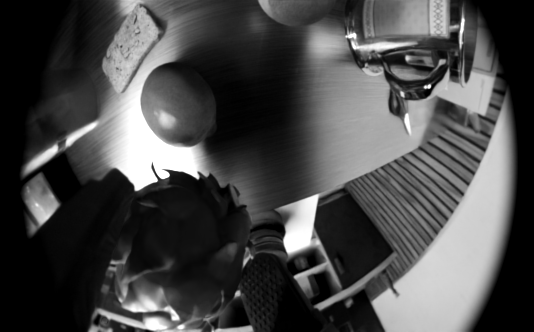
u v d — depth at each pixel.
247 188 0.179
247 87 0.129
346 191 1.587
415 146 0.248
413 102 0.185
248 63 0.119
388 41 0.081
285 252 0.377
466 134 0.269
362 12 0.090
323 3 0.067
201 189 0.076
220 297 0.058
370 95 0.160
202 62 0.108
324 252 1.073
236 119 0.140
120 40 0.065
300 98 0.144
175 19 0.083
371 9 0.079
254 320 0.064
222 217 0.069
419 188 0.617
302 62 0.128
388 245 0.904
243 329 0.668
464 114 0.180
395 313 0.706
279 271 0.074
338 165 0.199
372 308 1.031
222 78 0.120
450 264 0.327
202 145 0.143
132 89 0.096
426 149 0.540
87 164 0.102
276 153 0.167
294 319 0.052
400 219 0.797
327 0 0.065
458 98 0.131
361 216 1.226
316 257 1.283
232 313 0.993
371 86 0.154
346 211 1.322
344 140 0.182
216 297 0.051
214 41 0.103
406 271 0.683
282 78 0.132
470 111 0.168
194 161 0.148
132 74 0.086
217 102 0.128
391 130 0.198
